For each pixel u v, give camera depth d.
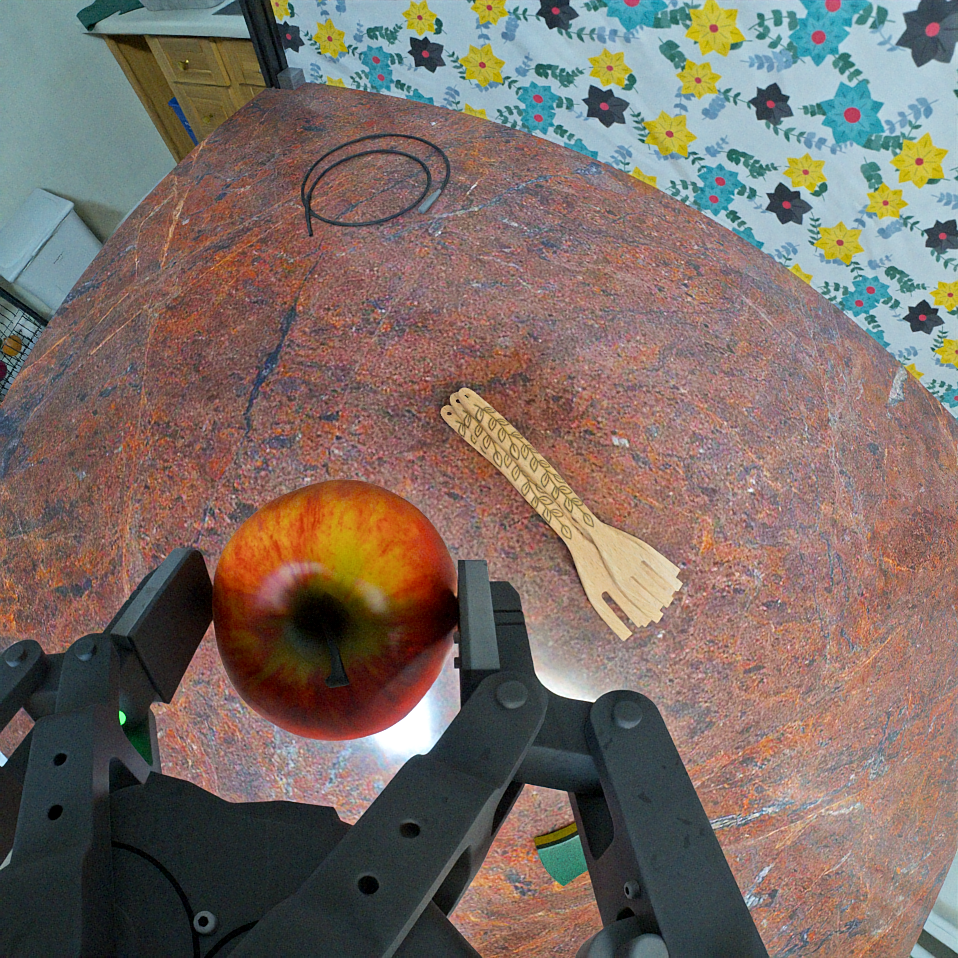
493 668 0.077
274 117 0.597
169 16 0.617
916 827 0.408
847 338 0.572
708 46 0.340
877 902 0.378
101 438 0.463
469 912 0.377
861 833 0.408
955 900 0.388
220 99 0.893
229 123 0.593
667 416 0.514
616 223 0.572
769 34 0.289
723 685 0.453
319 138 0.584
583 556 0.449
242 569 0.095
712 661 0.459
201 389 0.485
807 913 0.378
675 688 0.450
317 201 0.552
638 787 0.053
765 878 0.394
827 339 0.566
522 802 0.415
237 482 0.467
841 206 0.429
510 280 0.537
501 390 0.506
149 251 0.525
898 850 0.399
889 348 0.572
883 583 0.491
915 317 0.485
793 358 0.550
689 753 0.434
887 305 0.508
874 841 0.404
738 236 0.592
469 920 0.374
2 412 0.457
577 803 0.068
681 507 0.493
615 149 0.566
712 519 0.492
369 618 0.097
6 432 0.452
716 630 0.466
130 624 0.074
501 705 0.068
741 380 0.533
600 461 0.497
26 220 0.787
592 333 0.529
